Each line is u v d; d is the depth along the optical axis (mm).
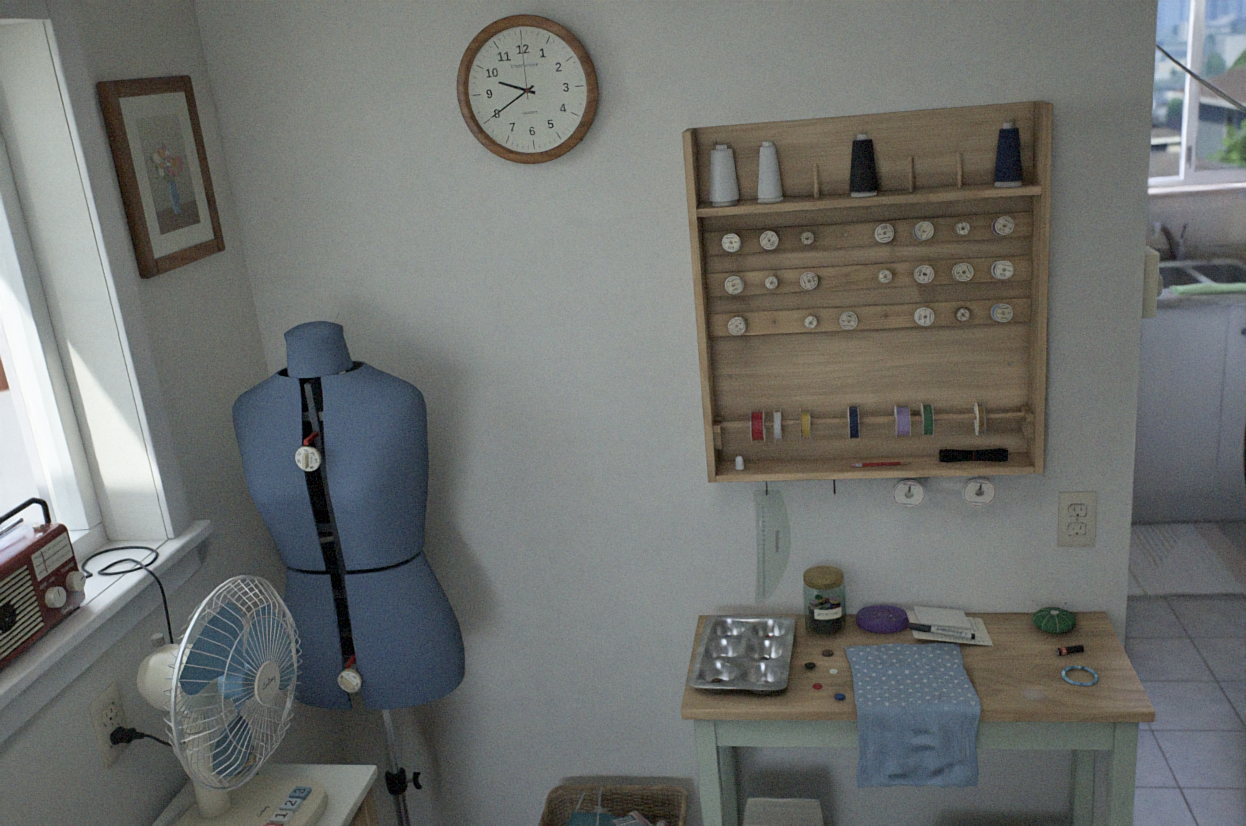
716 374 2152
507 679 2450
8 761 1535
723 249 2060
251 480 1973
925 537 2207
